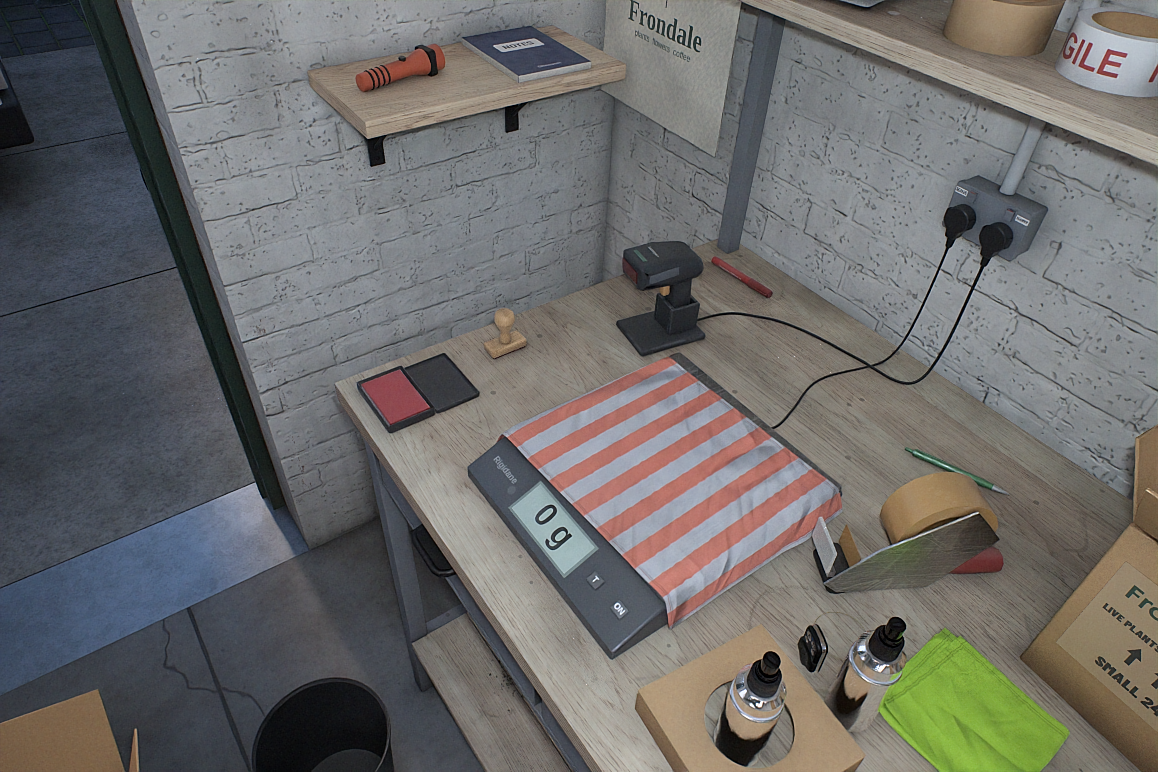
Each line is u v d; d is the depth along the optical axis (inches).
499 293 73.84
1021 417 47.26
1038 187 41.46
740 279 54.61
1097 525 39.89
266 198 55.22
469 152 62.90
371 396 43.92
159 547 78.34
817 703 30.59
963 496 32.89
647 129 66.30
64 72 165.93
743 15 53.42
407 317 68.96
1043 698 32.81
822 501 37.35
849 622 35.11
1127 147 26.77
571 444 39.25
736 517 36.24
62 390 94.50
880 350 49.83
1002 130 41.91
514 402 44.85
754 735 28.20
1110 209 38.97
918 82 44.82
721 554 34.57
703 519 36.07
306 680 68.76
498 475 39.14
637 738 30.85
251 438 75.21
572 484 37.30
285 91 51.78
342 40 52.04
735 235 56.80
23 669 68.38
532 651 33.42
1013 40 30.91
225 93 49.69
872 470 42.07
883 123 47.64
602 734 30.91
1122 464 43.22
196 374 97.60
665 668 33.10
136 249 117.60
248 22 48.12
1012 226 41.70
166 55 46.57
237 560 77.59
